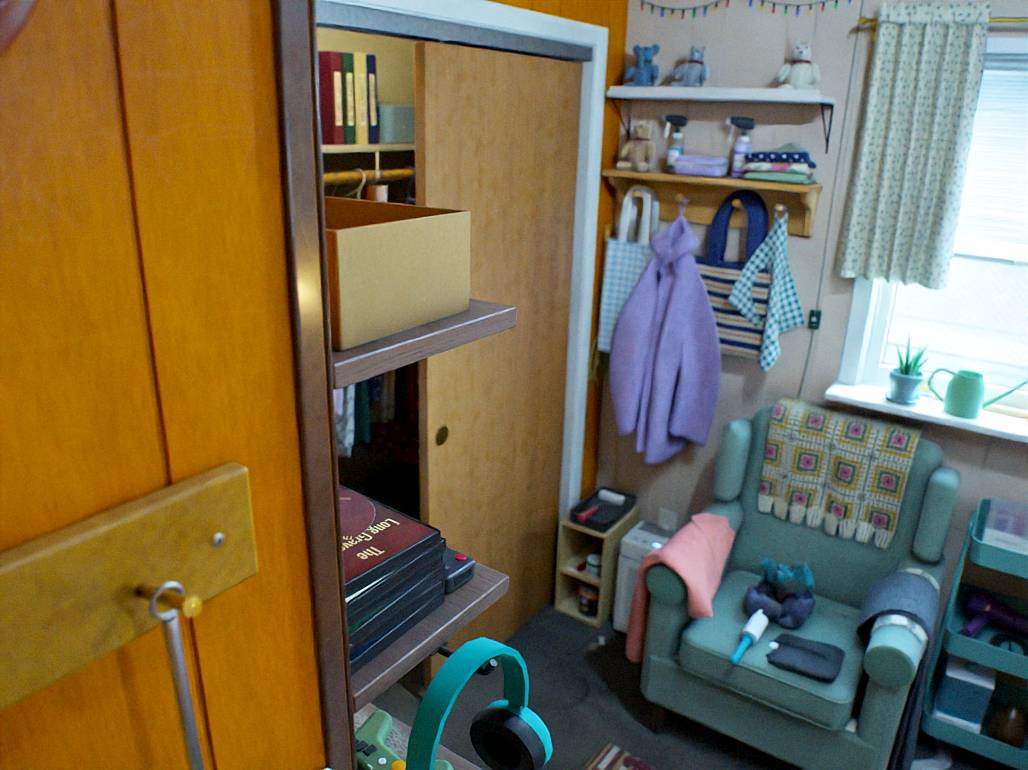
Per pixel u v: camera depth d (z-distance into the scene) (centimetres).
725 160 237.5
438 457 219.7
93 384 35.2
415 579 68.3
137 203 35.1
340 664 53.7
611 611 294.8
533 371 253.3
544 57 234.3
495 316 65.7
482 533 248.5
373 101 251.6
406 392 257.6
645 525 283.5
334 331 53.9
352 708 55.9
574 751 231.0
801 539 242.0
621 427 271.3
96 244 34.0
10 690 33.1
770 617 221.5
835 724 196.3
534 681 260.1
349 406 233.9
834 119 224.2
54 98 31.1
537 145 227.3
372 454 332.3
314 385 46.1
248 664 47.1
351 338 54.7
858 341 235.9
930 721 221.3
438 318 62.9
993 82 195.1
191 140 36.7
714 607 230.3
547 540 288.3
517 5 202.6
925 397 231.4
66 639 34.9
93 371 35.1
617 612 284.2
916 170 208.5
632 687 258.4
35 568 33.1
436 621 70.2
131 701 40.5
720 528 234.3
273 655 48.8
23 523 33.8
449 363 214.6
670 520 293.2
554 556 296.3
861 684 213.5
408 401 261.7
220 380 41.1
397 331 58.8
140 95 34.1
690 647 216.0
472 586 75.6
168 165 36.0
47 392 33.5
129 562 37.0
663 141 256.2
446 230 61.4
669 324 254.8
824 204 232.3
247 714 47.9
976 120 200.4
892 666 184.6
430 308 61.7
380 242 55.2
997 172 199.9
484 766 224.5
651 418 263.4
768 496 245.7
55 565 33.8
